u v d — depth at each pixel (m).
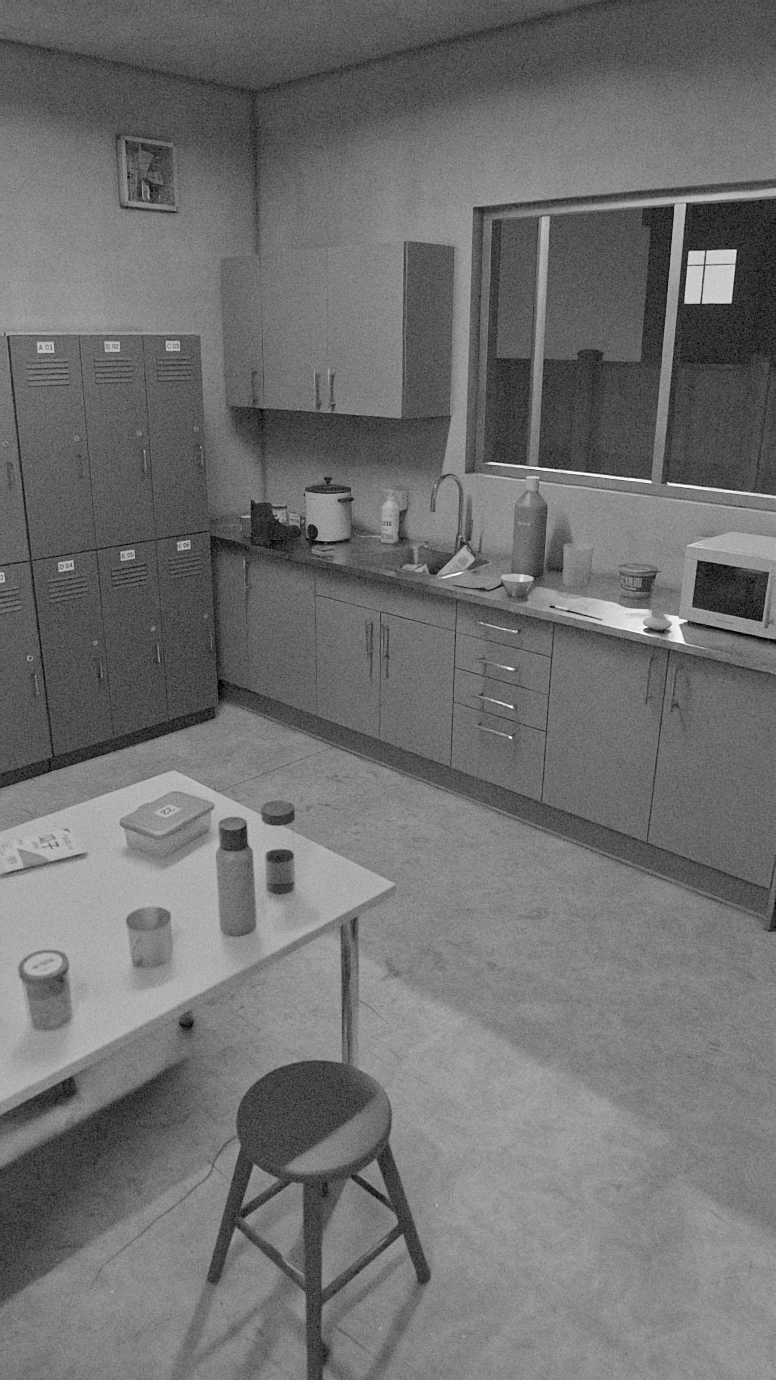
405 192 4.102
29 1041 1.521
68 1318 1.818
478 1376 1.721
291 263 4.225
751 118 3.053
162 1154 2.219
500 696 3.656
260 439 5.137
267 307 4.400
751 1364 1.732
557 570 3.970
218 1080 2.453
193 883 1.982
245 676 4.784
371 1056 2.544
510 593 3.563
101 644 4.210
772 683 2.886
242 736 4.615
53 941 1.781
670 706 3.103
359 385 4.117
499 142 3.724
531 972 2.893
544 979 2.860
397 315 3.878
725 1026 2.654
